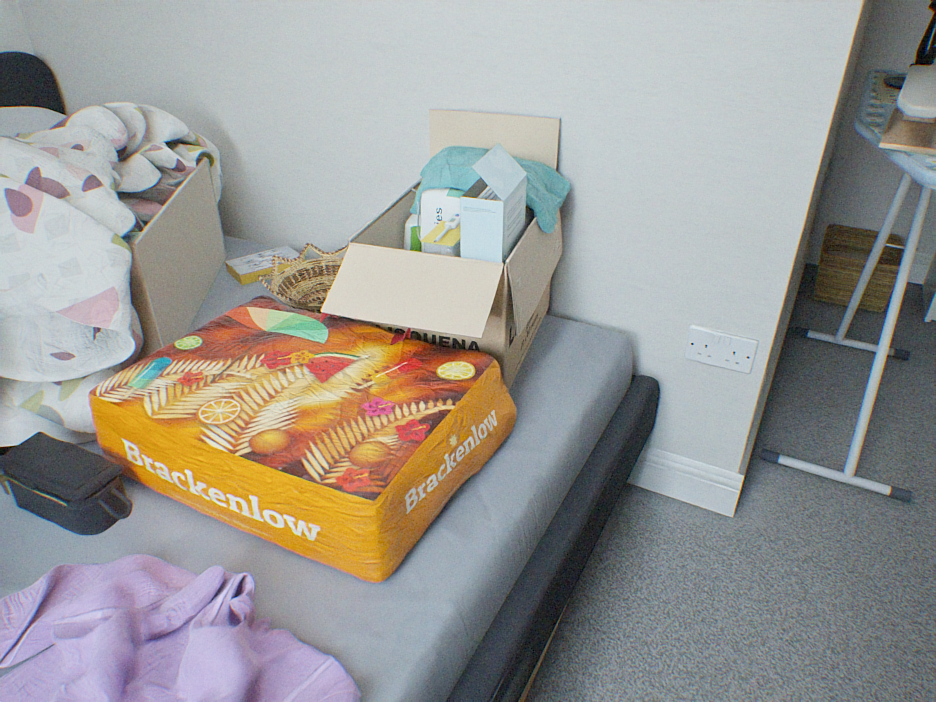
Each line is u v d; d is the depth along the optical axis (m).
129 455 1.098
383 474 0.937
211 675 0.804
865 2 1.366
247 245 1.986
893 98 1.760
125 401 1.075
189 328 1.588
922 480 1.859
